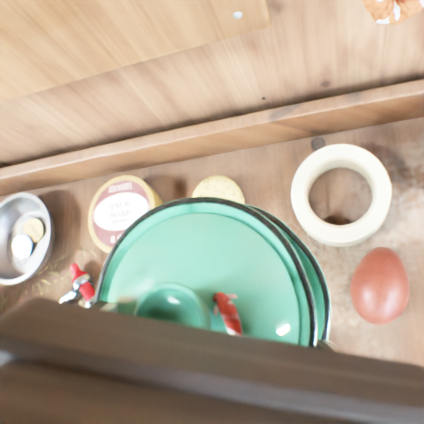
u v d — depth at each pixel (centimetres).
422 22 37.4
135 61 38.3
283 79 45.5
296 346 8.8
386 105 45.8
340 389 7.1
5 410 5.2
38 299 8.8
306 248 18.3
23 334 7.0
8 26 33.0
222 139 52.1
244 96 48.4
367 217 45.6
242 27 34.7
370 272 41.3
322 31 38.4
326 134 52.0
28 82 40.3
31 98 46.4
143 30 34.5
